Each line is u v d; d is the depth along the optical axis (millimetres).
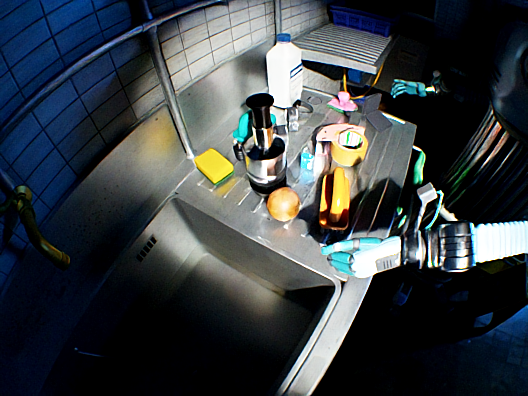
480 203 611
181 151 680
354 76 1760
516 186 458
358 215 576
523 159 399
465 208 648
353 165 654
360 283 482
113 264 523
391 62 1930
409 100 2127
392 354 1061
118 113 457
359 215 579
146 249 607
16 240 301
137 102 490
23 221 227
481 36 1514
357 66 772
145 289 652
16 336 286
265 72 867
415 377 961
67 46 264
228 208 607
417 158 731
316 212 586
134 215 603
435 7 1407
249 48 729
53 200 377
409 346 1071
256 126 471
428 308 1099
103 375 540
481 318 1072
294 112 712
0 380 201
